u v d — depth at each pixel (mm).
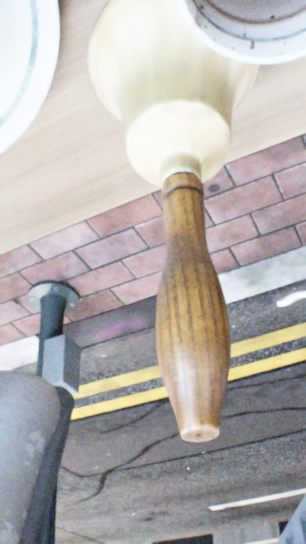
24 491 60
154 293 1858
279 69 272
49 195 335
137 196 339
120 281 1801
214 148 231
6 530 55
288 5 206
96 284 1808
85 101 283
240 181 1471
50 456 66
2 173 319
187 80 224
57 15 222
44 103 283
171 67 226
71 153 310
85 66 267
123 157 315
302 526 81
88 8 243
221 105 229
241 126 300
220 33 196
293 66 271
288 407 2642
